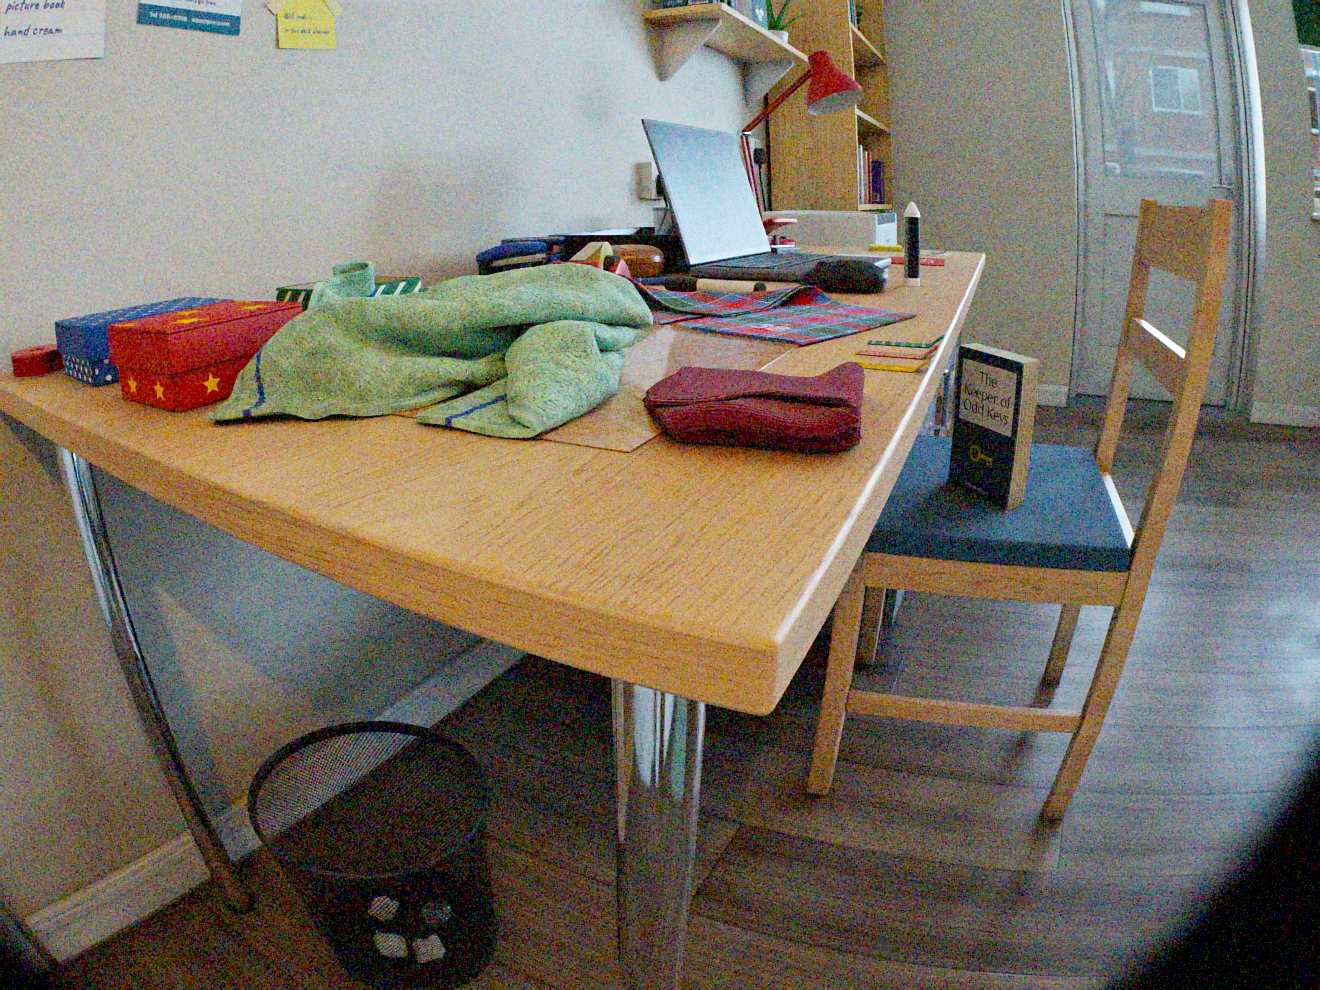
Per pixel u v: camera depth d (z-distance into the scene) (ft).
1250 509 5.294
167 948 1.999
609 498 0.973
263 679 2.954
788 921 2.395
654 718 0.903
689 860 0.992
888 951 2.113
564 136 4.733
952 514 2.926
